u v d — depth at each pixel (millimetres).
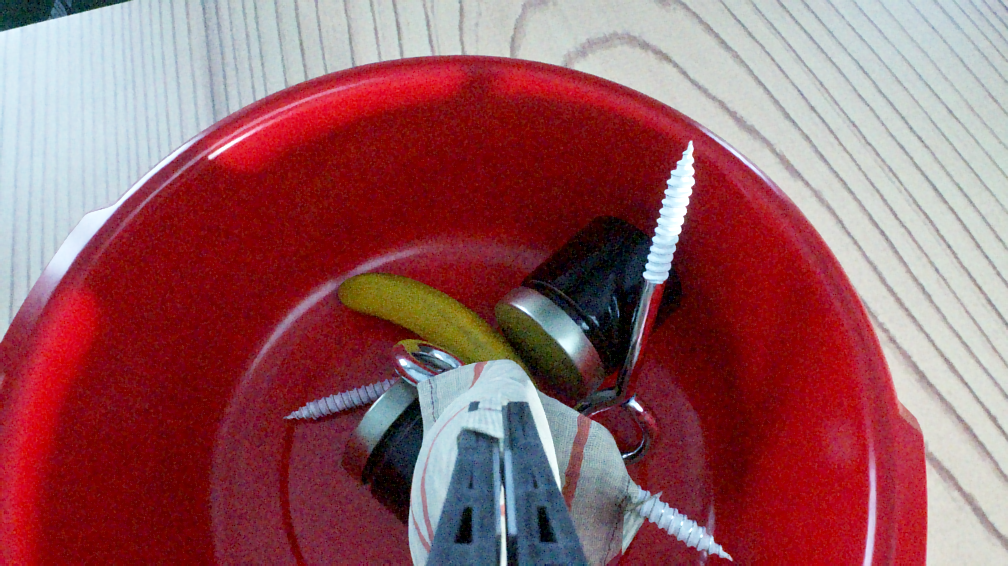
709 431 406
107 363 324
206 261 370
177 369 373
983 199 489
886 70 543
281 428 413
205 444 397
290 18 566
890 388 283
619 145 369
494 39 556
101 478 315
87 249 309
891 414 277
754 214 330
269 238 399
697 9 572
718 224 355
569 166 399
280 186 380
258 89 532
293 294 439
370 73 356
